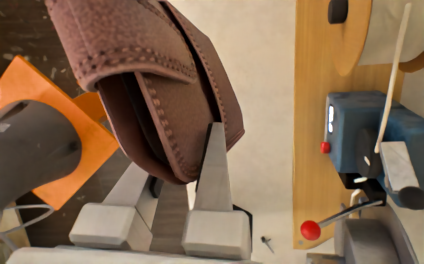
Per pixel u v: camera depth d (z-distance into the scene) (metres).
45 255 0.073
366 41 0.302
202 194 0.092
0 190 0.637
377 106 0.403
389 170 0.305
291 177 0.569
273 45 0.486
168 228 1.816
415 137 0.324
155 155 0.094
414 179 0.298
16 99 0.799
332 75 0.479
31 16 1.455
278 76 0.503
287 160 0.557
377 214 0.443
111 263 0.069
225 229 0.080
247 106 0.529
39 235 1.982
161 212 1.779
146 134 0.093
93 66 0.069
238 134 0.209
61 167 0.783
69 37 0.070
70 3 0.069
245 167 0.575
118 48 0.069
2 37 1.516
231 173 0.584
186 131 0.097
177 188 1.701
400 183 0.298
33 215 1.926
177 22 0.166
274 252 0.639
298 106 0.504
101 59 0.068
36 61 1.537
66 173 0.832
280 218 0.606
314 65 0.477
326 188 0.553
